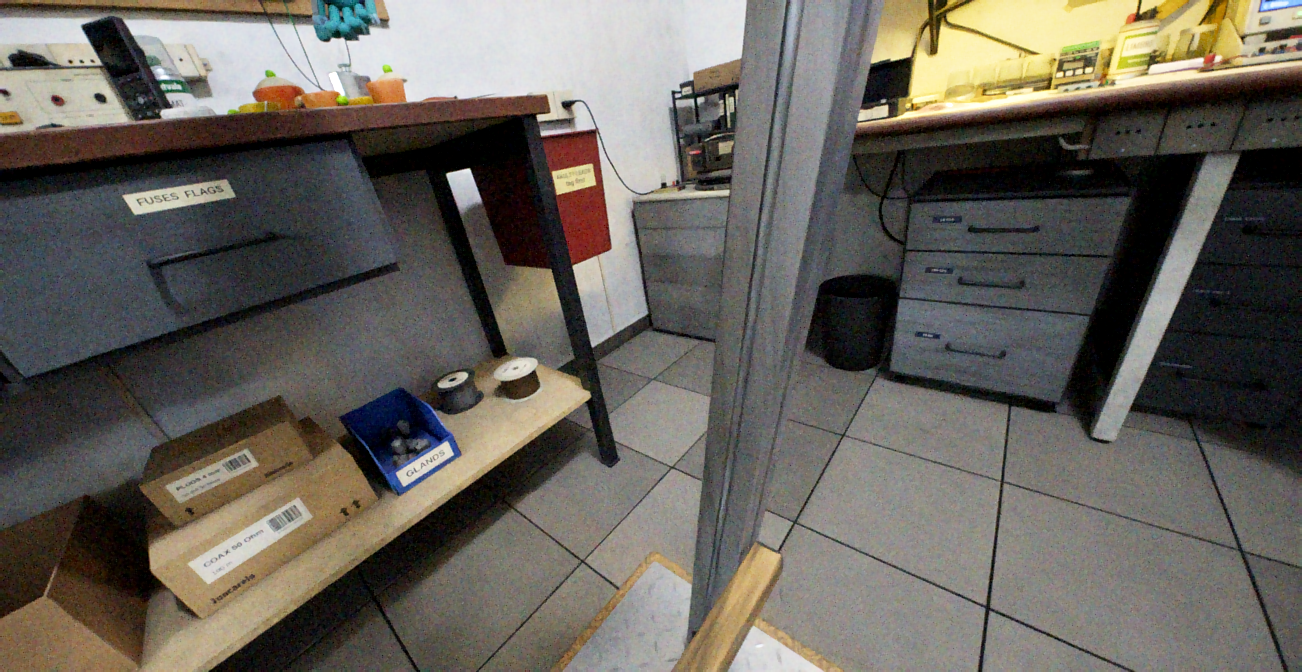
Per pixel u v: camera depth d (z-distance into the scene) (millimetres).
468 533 1017
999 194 921
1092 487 837
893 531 832
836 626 695
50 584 499
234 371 890
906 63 931
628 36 1550
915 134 916
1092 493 825
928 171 1451
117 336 433
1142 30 901
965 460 959
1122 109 648
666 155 1839
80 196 397
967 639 643
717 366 292
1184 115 641
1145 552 705
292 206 525
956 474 929
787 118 192
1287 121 579
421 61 1051
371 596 899
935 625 669
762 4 178
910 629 671
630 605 616
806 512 909
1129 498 800
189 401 844
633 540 920
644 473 1103
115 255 422
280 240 522
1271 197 725
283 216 520
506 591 859
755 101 198
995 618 662
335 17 655
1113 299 1282
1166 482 815
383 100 649
